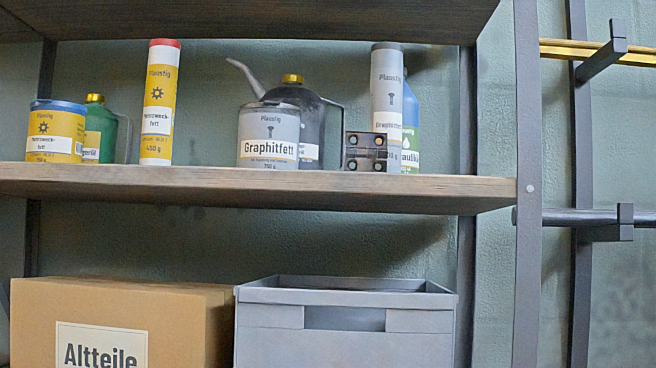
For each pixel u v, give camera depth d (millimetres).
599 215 1107
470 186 828
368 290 1281
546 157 1304
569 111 1314
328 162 1308
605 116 1312
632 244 1282
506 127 1311
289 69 1330
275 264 1288
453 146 1309
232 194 916
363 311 1223
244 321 839
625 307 1269
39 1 1070
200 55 1336
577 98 1286
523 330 804
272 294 837
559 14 1336
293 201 1015
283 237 1294
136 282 1062
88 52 1341
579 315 1240
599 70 1203
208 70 1332
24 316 917
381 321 1219
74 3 1088
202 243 1294
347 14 1147
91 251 1295
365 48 1332
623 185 1296
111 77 1334
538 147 828
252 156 971
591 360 1258
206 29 1246
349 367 826
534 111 833
